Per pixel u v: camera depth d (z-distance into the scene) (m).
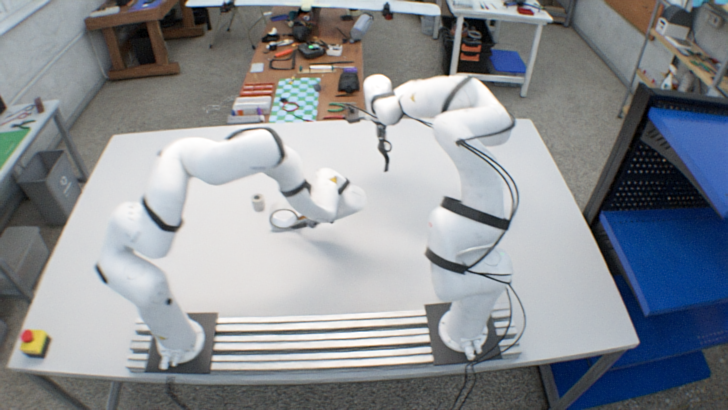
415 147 1.705
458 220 0.828
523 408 1.786
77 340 1.098
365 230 1.407
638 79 3.609
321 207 1.072
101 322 1.145
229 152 0.833
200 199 1.496
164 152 0.866
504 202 1.503
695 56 2.509
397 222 1.432
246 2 2.640
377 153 1.675
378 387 1.870
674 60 2.995
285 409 1.790
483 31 3.634
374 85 1.181
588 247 1.364
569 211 1.477
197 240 1.368
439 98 0.905
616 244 1.283
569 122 3.324
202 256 1.324
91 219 1.424
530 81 3.761
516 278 1.280
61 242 1.347
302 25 2.572
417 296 1.238
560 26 4.818
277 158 0.911
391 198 1.508
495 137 0.869
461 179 0.853
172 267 1.291
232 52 4.077
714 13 2.443
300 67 2.297
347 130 1.776
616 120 3.394
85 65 3.408
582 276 1.283
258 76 2.297
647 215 1.358
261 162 0.885
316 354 1.068
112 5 3.368
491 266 0.870
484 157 0.808
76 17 3.162
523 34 4.531
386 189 1.538
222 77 3.725
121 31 3.940
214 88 3.593
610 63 4.072
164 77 3.768
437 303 1.168
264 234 1.390
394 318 1.151
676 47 2.576
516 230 1.413
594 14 4.256
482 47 3.363
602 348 1.109
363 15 2.568
